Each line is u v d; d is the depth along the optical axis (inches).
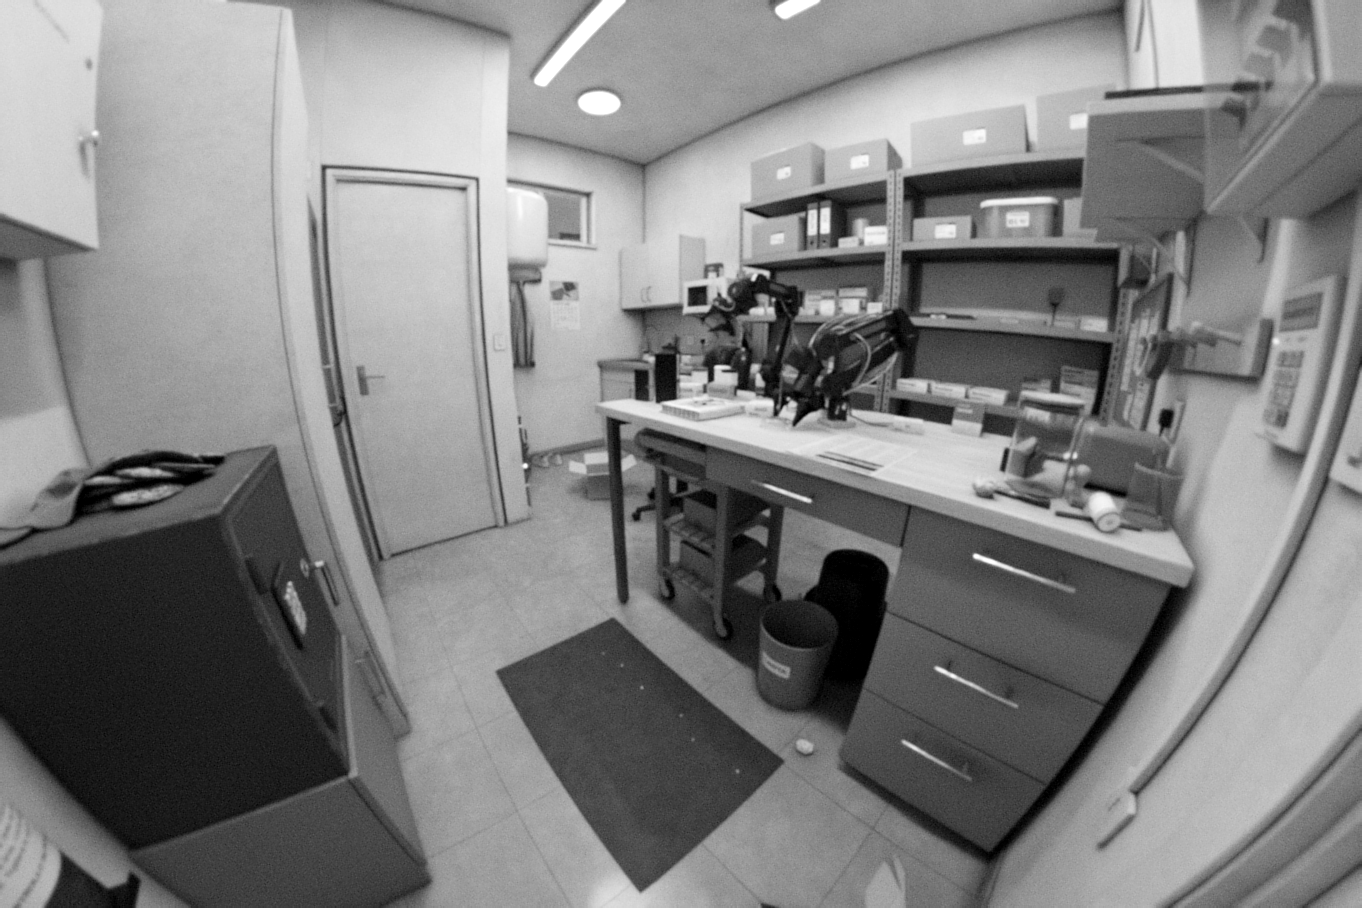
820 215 86.47
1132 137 14.13
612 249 147.88
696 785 36.81
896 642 30.40
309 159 50.87
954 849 27.09
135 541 11.26
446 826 30.02
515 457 94.19
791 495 34.35
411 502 80.31
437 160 65.81
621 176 141.58
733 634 60.89
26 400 11.37
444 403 81.04
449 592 68.55
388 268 66.80
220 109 17.65
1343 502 5.57
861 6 56.01
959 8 50.57
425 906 22.54
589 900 25.34
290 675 17.13
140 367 18.75
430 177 65.72
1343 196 5.10
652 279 139.32
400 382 73.84
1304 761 4.07
